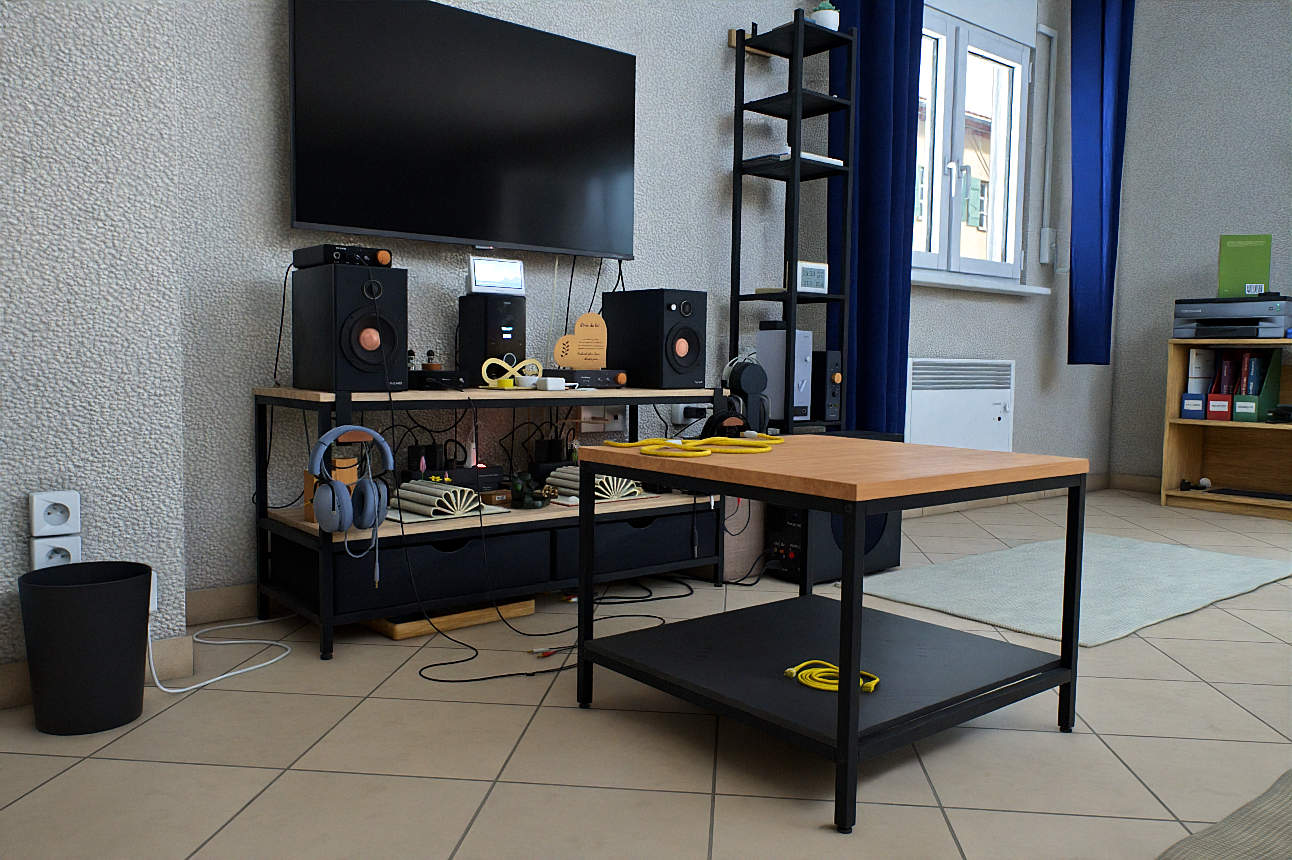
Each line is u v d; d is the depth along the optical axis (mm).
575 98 2596
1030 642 2142
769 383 2983
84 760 1449
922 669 1552
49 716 1539
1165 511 4124
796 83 2827
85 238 1690
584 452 1660
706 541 2584
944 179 3838
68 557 1684
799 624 1807
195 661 1921
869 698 1414
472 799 1341
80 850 1188
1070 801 1363
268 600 2235
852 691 1243
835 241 3167
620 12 2818
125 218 1727
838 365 3020
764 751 1521
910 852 1214
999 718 1679
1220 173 4452
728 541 2680
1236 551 3246
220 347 2186
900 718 1347
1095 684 1866
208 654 1967
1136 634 2219
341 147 2208
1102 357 4100
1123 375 4816
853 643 1239
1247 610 2455
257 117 2204
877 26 3079
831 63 3154
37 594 1510
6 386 1632
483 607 2346
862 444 1811
